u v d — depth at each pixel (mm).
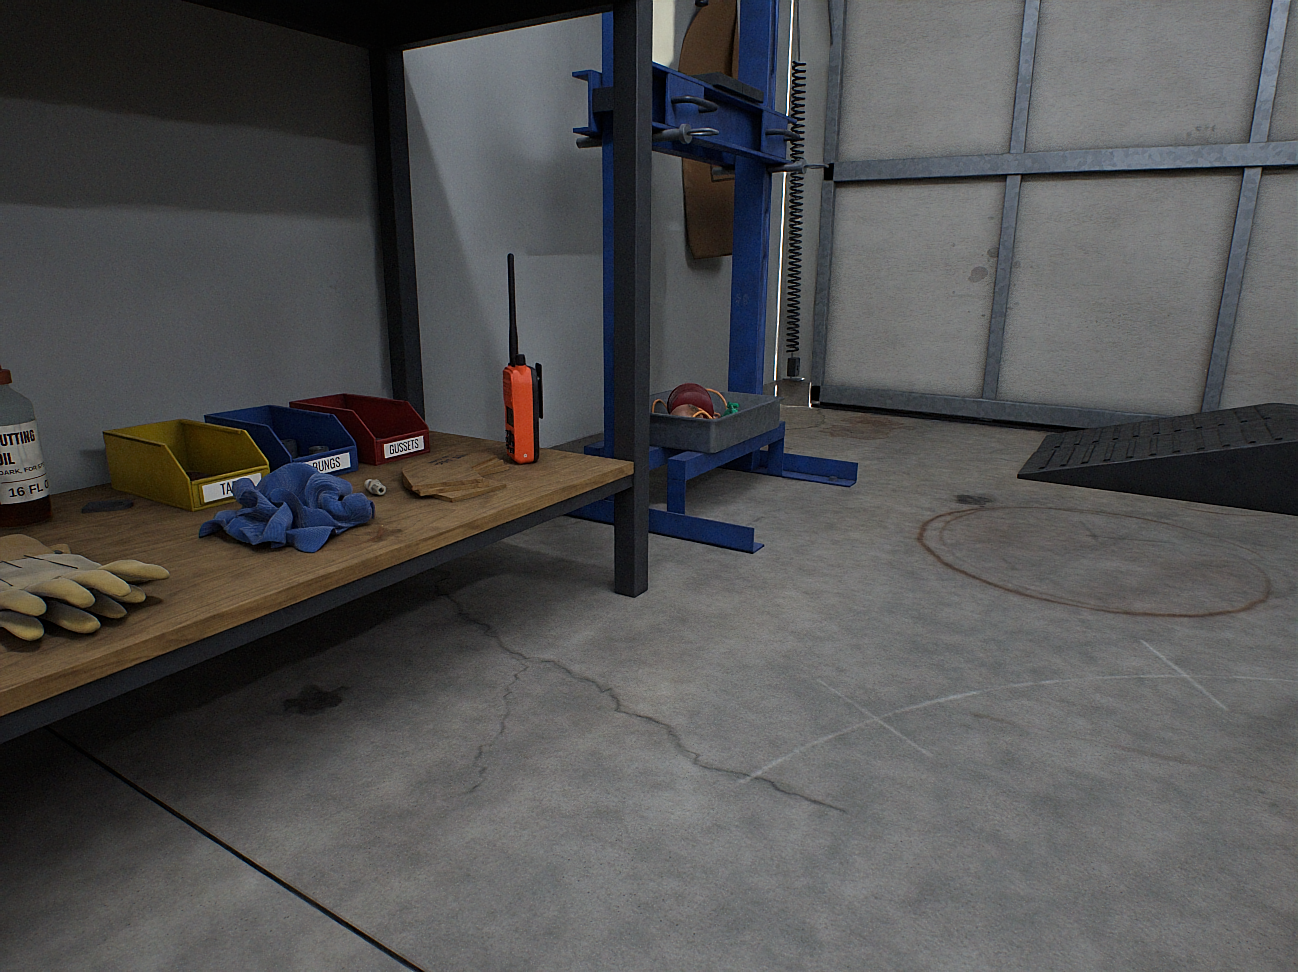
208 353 1174
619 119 1091
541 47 1672
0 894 652
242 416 1174
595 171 1889
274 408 1199
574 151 1813
